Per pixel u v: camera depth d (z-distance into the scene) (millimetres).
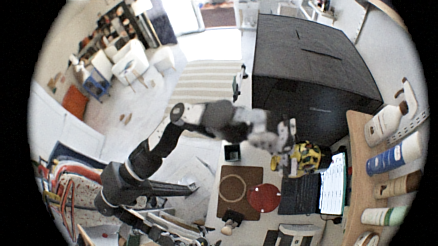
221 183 703
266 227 561
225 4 4098
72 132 1169
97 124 2170
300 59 371
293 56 380
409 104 96
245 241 536
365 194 203
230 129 270
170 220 912
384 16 136
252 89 406
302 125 538
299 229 432
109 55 2398
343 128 477
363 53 367
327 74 333
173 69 2417
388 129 172
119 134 1925
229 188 685
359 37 363
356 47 412
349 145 511
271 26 486
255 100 458
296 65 360
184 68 2362
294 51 391
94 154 1649
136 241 509
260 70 364
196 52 2563
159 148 358
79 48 2063
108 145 1860
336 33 452
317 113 438
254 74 355
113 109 2253
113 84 2714
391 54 183
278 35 445
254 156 752
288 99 413
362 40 346
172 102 2024
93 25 2267
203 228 509
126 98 2309
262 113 227
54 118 782
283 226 491
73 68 2089
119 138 1887
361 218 172
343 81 315
